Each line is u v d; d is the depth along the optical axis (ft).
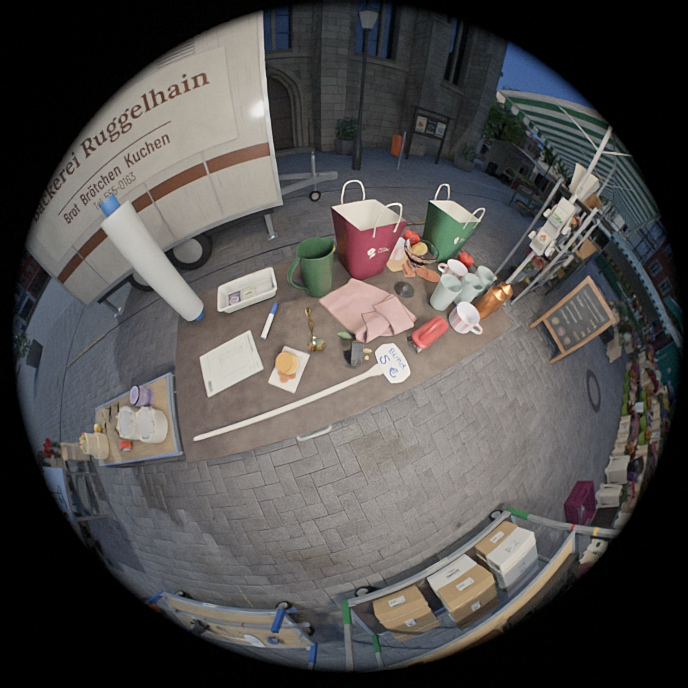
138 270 0.956
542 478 2.842
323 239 1.774
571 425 3.501
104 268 2.978
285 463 3.394
